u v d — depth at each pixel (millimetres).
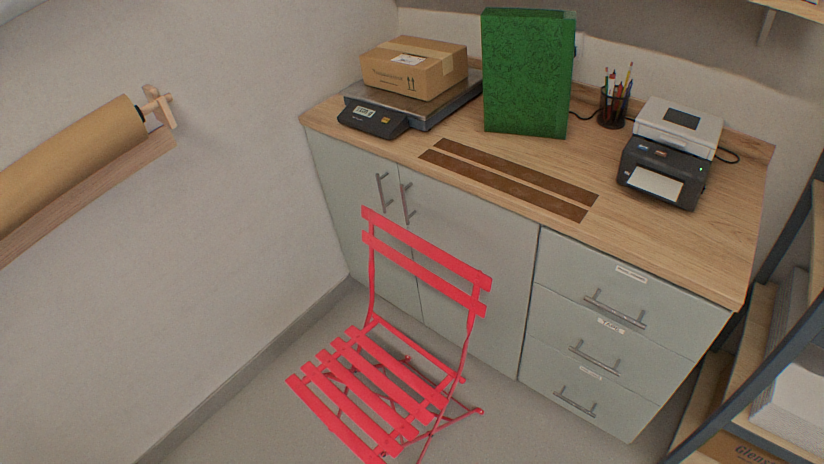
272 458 1396
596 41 1092
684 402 1337
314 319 1819
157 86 975
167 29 933
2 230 671
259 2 1097
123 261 1069
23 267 838
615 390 1069
